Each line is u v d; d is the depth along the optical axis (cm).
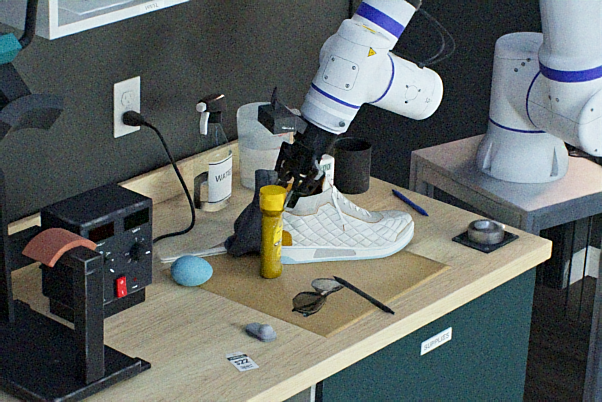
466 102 465.3
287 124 320.7
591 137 353.5
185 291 329.5
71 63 340.7
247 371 302.4
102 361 290.9
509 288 353.4
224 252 345.1
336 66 321.5
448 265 344.1
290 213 338.7
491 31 464.4
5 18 299.0
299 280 335.6
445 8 445.1
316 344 312.3
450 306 333.8
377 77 323.8
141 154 363.5
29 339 303.4
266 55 384.7
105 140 354.2
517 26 473.3
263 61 384.6
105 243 310.7
